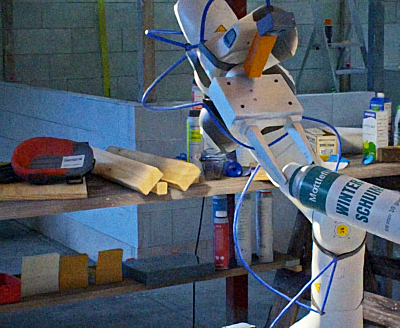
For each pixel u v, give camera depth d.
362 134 4.339
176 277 4.194
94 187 3.558
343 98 6.254
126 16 8.400
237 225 4.424
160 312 5.215
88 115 6.197
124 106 5.719
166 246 5.799
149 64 5.735
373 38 6.339
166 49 8.607
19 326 5.004
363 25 9.532
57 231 6.840
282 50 1.712
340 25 9.390
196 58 1.691
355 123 6.320
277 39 1.700
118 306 5.333
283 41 1.702
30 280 3.986
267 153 1.501
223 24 1.627
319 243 2.169
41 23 8.067
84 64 8.278
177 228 5.820
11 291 3.877
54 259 4.012
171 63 8.645
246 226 4.409
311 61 9.307
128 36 8.430
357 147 4.347
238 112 1.528
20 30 7.994
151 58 5.737
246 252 4.425
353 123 6.313
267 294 5.530
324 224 2.123
